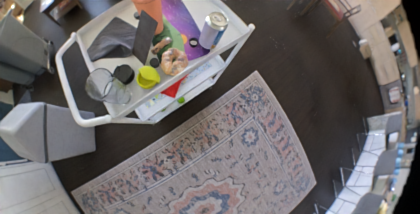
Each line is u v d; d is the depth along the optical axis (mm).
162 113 1112
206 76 806
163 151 1181
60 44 1436
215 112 1229
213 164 1148
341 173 988
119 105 453
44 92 1322
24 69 992
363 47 1223
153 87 460
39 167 921
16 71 930
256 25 1394
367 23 947
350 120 1135
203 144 1183
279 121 1193
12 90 1361
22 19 1671
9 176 518
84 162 1173
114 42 463
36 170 866
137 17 498
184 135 1201
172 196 1103
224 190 1099
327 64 1296
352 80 1242
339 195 920
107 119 397
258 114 1213
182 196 1101
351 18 1366
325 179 1025
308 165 1085
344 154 1054
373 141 824
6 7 1226
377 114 1073
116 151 1192
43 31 1518
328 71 1278
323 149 1106
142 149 1192
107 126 1235
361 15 1020
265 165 1123
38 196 701
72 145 872
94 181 1133
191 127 1212
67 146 815
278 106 1219
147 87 435
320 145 1119
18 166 673
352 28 1461
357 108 1155
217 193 1096
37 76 1370
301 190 1034
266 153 1144
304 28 1398
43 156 574
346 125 1129
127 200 1098
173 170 1149
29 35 960
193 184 1120
